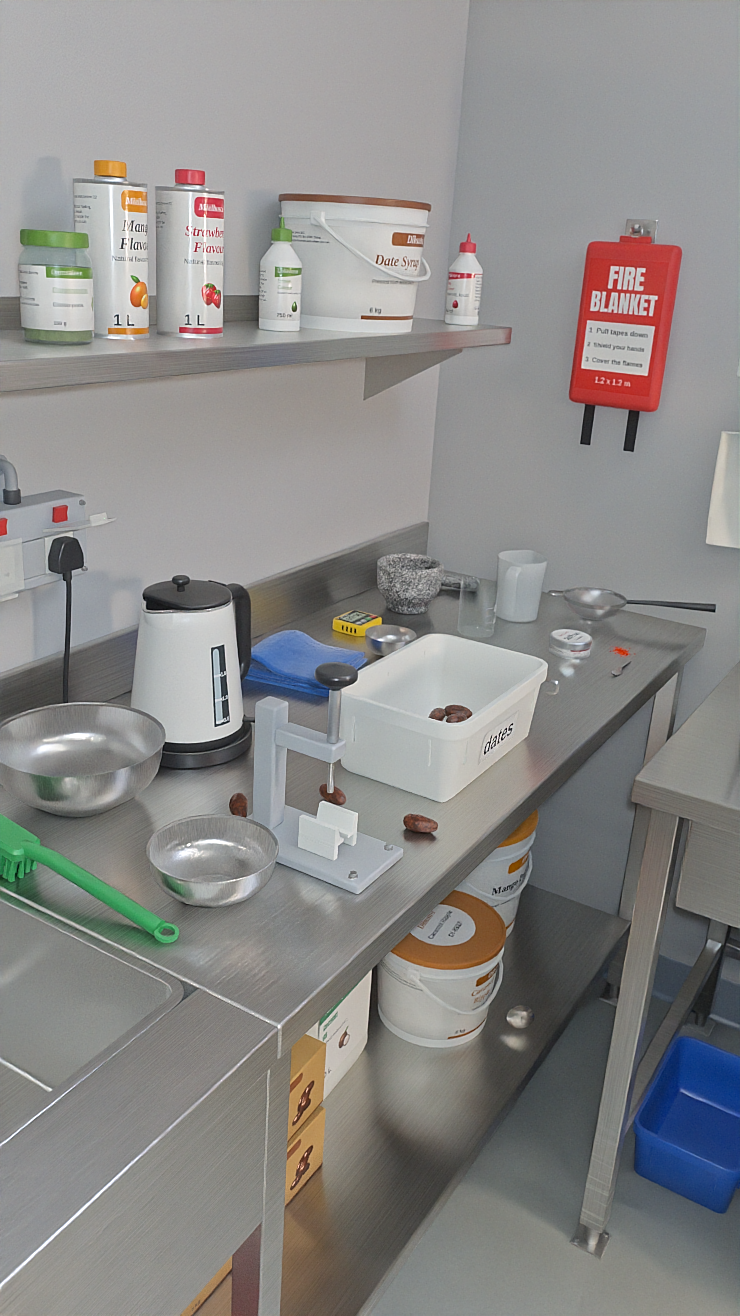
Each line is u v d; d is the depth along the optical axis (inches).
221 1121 38.36
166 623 54.60
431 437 92.31
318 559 80.73
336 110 70.46
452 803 54.58
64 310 47.11
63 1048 45.10
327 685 45.50
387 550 88.67
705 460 81.09
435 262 85.92
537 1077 85.33
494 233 84.94
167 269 53.74
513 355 86.85
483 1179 75.63
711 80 73.93
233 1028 38.11
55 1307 32.38
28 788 48.35
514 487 89.95
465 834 51.76
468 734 52.77
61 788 48.07
